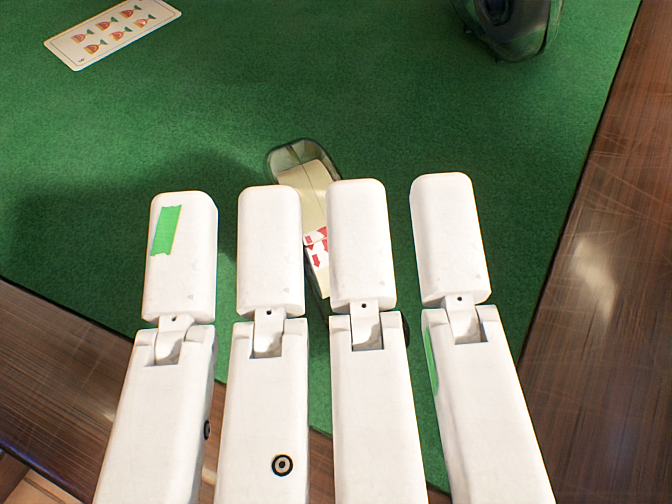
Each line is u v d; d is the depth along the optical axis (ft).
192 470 0.300
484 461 0.280
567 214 0.840
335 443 0.295
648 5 1.135
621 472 0.605
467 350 0.325
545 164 0.901
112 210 0.961
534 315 0.740
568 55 1.069
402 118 1.017
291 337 0.337
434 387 0.325
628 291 0.739
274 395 0.311
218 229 0.902
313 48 1.197
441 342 0.330
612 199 0.838
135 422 0.304
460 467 0.281
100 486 0.282
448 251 0.360
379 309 0.381
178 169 1.007
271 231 0.370
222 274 0.844
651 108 0.949
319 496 0.628
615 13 1.134
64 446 0.704
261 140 1.028
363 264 0.358
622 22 1.112
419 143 0.970
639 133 0.916
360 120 1.028
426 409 0.675
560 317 0.728
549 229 0.819
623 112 0.952
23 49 1.346
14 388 0.765
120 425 0.303
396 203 0.889
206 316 0.367
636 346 0.691
